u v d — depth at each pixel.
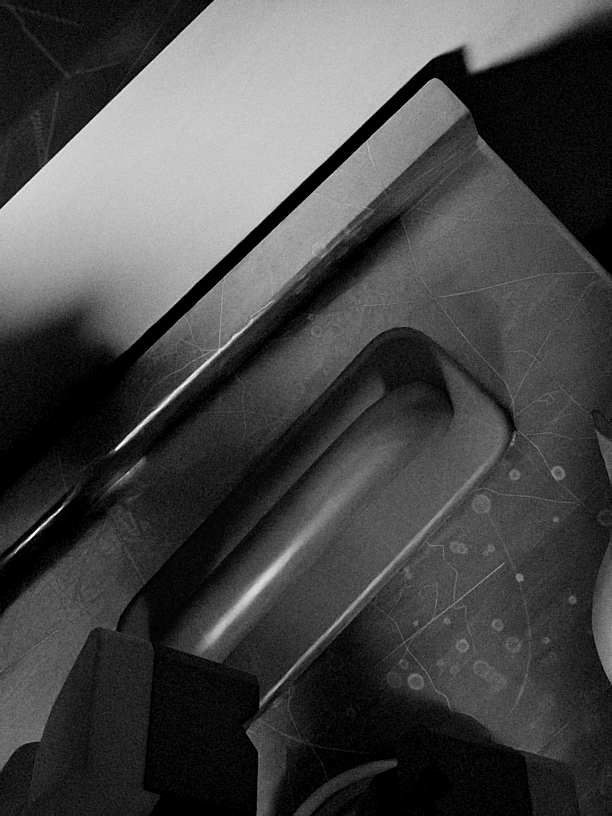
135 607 0.588
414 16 0.528
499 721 0.605
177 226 0.522
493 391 0.609
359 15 0.487
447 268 0.613
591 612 0.601
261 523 0.540
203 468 0.625
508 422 0.573
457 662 0.608
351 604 0.577
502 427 0.571
